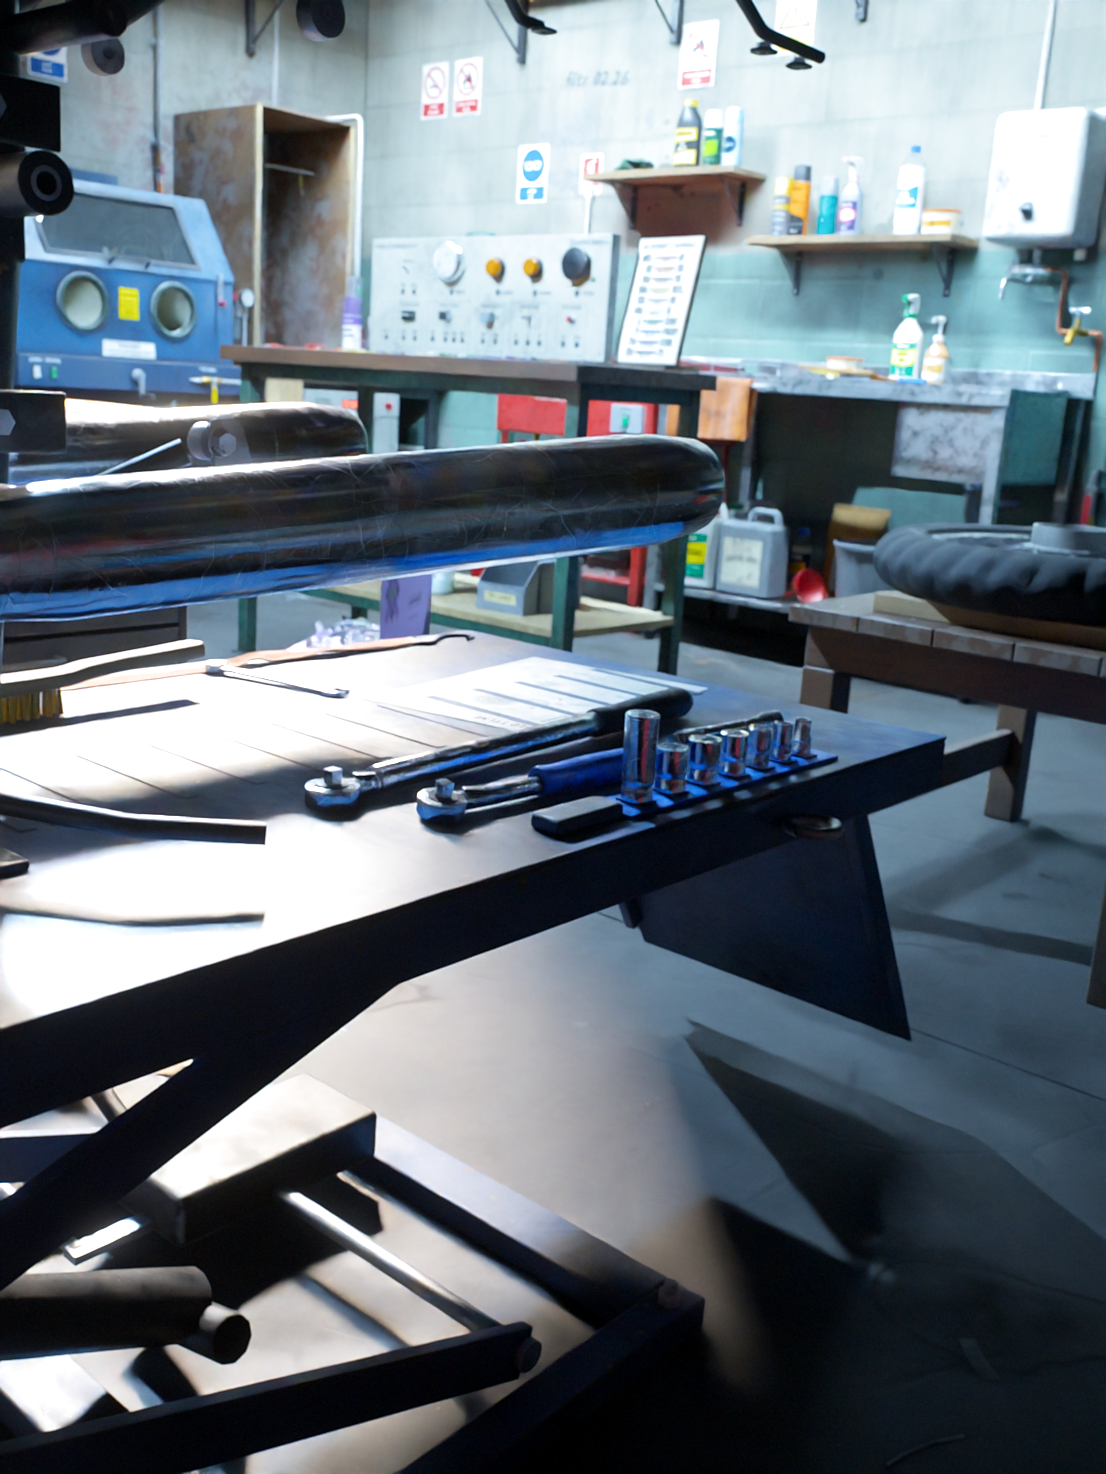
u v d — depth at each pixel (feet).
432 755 3.419
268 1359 3.913
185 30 17.732
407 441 20.417
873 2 14.859
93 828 2.610
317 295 18.704
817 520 16.167
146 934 2.420
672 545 11.663
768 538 14.546
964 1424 3.838
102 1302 3.497
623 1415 3.788
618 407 15.380
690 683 4.811
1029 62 13.892
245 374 12.825
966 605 6.791
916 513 15.352
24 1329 3.314
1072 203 13.151
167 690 4.212
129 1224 4.237
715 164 15.989
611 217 17.473
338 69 19.554
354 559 2.722
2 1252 2.614
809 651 7.394
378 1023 5.977
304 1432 3.177
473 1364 3.612
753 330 16.369
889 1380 3.992
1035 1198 4.969
